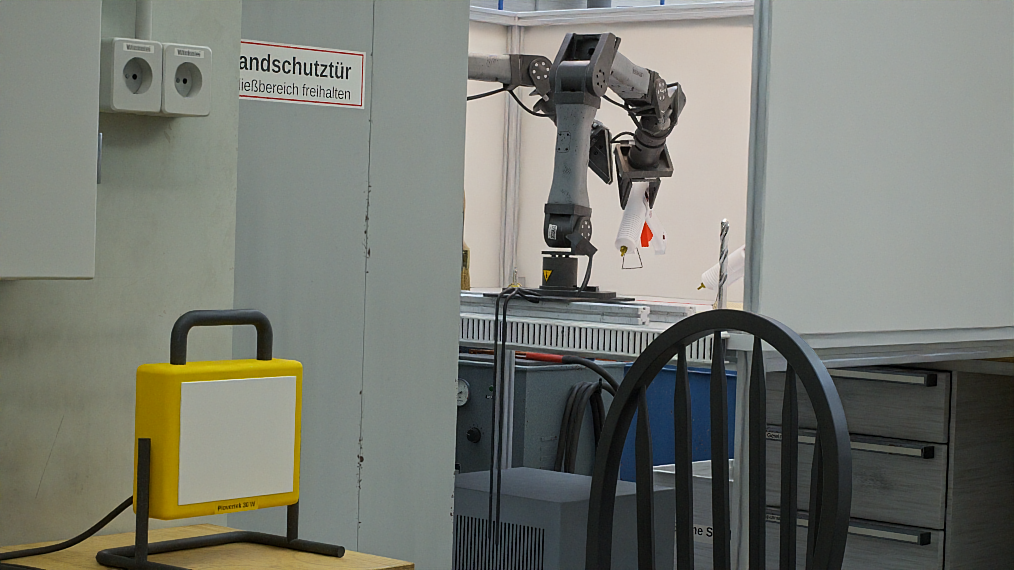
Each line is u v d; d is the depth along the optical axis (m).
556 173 3.628
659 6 4.626
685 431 2.627
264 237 2.860
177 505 2.044
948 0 3.616
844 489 2.379
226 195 2.366
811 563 2.439
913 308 3.578
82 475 2.237
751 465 2.544
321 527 2.965
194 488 2.058
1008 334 3.846
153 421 2.042
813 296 3.345
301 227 2.909
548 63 4.025
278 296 2.884
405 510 3.088
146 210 2.284
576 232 3.594
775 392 4.646
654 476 5.172
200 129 2.334
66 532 2.225
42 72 2.019
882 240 3.493
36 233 2.022
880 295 3.496
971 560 4.448
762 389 2.527
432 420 3.122
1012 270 3.833
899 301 3.543
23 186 2.009
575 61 3.641
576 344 3.444
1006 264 3.815
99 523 2.135
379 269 3.025
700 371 7.547
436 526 3.139
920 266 3.589
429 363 3.111
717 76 4.561
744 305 3.259
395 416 3.064
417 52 3.061
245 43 2.818
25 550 2.102
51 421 2.204
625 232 3.941
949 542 4.381
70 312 2.216
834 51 3.357
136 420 2.058
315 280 2.933
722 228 3.655
